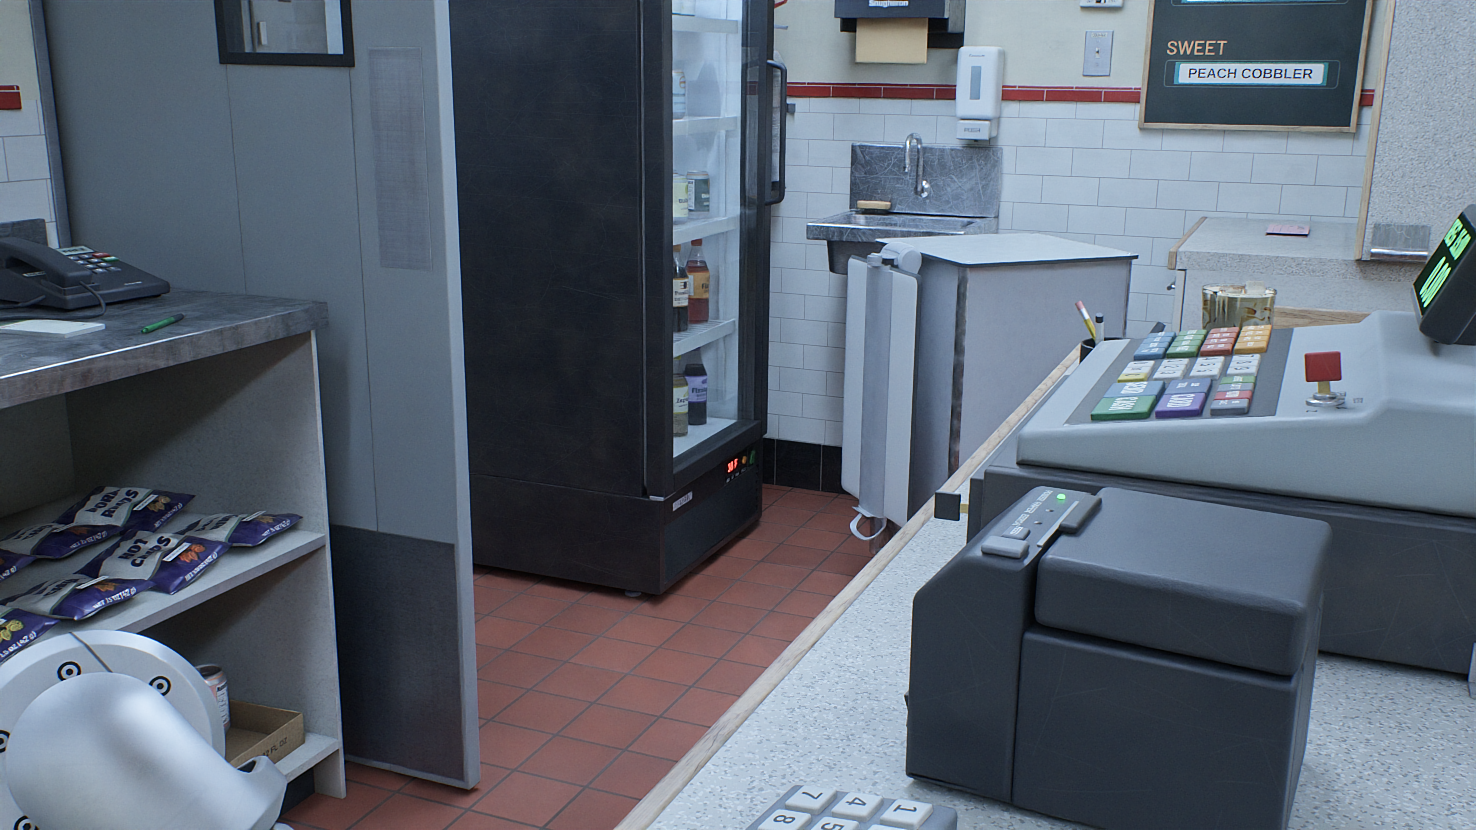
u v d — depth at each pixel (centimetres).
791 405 425.0
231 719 248.5
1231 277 295.5
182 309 217.0
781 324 420.1
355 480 242.9
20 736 30.6
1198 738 68.8
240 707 247.1
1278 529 75.6
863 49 371.8
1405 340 109.9
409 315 230.2
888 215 389.9
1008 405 308.0
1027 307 303.6
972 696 74.0
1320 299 289.7
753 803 75.3
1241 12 350.0
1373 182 279.1
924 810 68.5
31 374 175.2
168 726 32.1
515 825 240.6
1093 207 376.2
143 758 31.4
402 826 240.1
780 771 78.7
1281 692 66.5
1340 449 92.4
